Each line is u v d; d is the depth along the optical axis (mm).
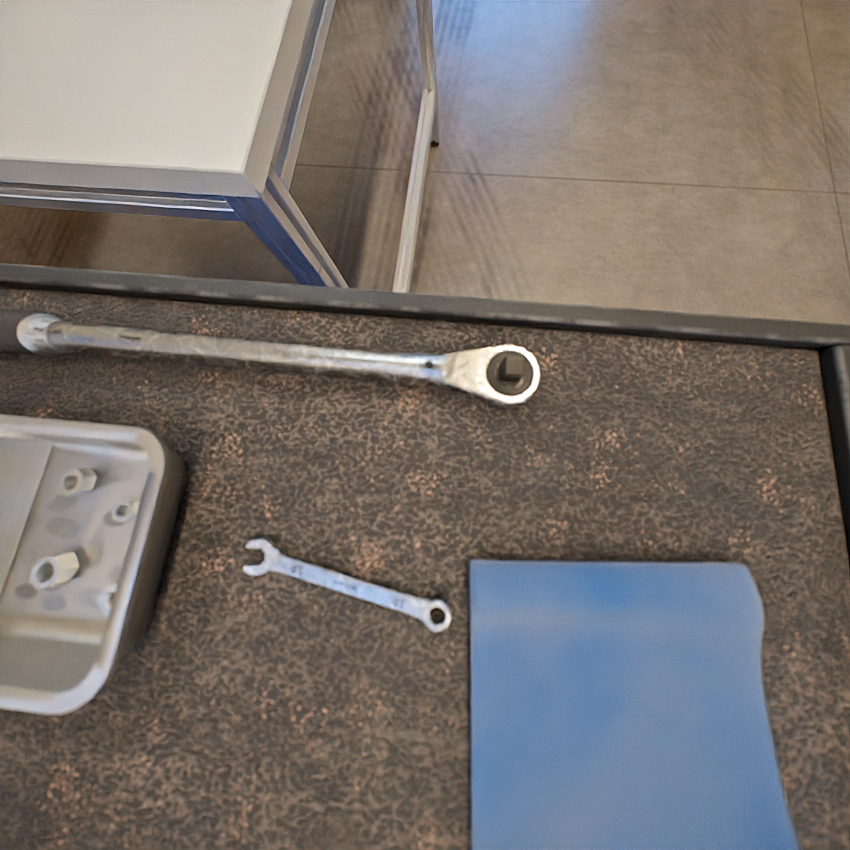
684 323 212
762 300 1196
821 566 189
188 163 276
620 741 167
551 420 212
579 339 224
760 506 197
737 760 164
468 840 167
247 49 303
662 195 1307
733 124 1370
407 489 206
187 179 287
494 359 202
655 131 1375
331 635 190
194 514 207
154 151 280
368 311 229
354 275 1275
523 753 168
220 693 185
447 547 198
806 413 208
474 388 199
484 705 172
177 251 1325
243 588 197
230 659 189
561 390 216
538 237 1284
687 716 169
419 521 202
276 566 194
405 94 1464
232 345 205
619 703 171
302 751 178
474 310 219
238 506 207
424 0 952
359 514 204
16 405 227
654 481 202
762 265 1227
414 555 197
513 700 173
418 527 201
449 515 202
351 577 192
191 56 303
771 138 1348
